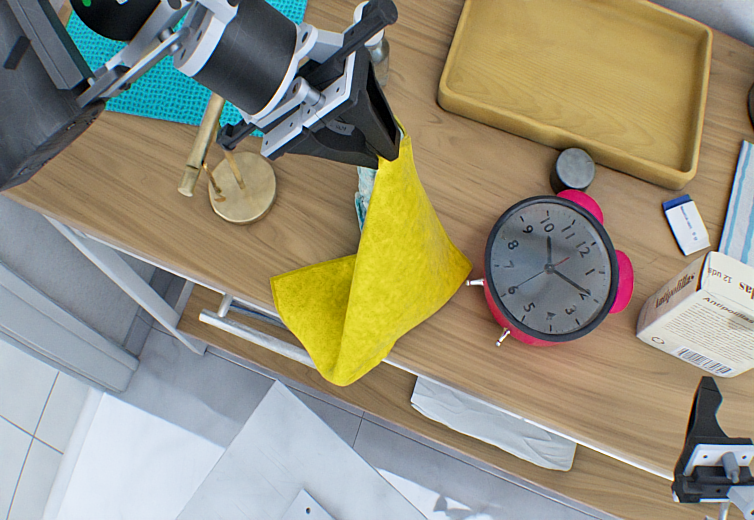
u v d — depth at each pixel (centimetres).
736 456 38.8
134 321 132.2
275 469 86.3
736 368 54.2
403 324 55.1
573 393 57.0
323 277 59.6
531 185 62.8
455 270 58.8
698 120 61.9
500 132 64.5
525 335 53.5
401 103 65.4
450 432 112.8
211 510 84.6
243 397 135.9
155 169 62.9
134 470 131.2
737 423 56.2
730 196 62.7
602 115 64.5
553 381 57.3
